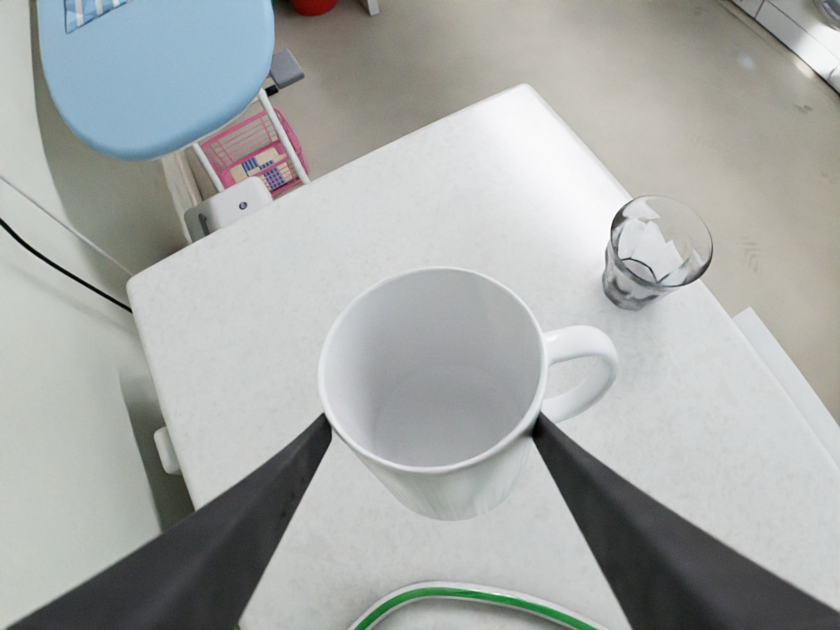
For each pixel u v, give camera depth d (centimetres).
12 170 55.4
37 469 38.1
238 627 54.8
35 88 71.8
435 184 51.4
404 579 37.9
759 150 148.5
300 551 39.4
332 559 38.9
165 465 45.6
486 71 170.1
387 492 40.6
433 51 176.3
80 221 68.9
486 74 169.5
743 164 147.0
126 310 70.7
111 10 66.1
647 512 8.9
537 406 15.2
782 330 126.3
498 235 48.4
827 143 147.7
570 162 50.9
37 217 57.1
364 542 39.2
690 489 38.2
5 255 47.2
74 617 5.6
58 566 34.7
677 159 149.5
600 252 46.8
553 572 37.1
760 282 132.0
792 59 162.9
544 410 23.1
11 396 39.2
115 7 66.1
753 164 146.7
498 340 20.9
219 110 55.0
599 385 20.8
